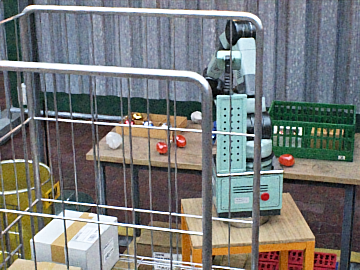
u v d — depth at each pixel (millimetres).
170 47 3827
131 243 4078
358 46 3568
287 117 5599
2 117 6287
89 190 5185
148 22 3807
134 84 3960
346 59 3619
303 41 3631
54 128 6402
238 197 2837
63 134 6259
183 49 3807
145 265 3764
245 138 2756
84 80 4030
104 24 3887
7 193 3201
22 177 5410
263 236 2836
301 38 3628
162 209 4888
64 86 4072
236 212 2866
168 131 1657
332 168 3264
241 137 2757
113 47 3920
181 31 3777
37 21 3969
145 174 5437
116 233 2511
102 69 1641
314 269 3652
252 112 2824
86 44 3955
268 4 3615
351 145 3305
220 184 2813
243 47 2837
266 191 2842
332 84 3665
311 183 3263
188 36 3790
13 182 5328
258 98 2280
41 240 2356
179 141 3502
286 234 2848
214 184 2876
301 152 3370
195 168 3336
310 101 3739
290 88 3728
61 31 3960
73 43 3957
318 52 3635
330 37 3589
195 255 2791
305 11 3579
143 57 3880
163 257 3721
